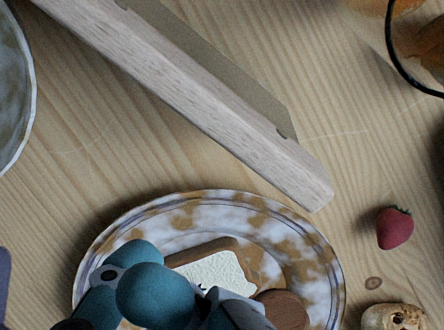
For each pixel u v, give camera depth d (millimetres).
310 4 354
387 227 400
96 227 419
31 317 453
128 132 387
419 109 385
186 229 406
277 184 280
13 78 347
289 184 280
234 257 411
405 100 382
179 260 413
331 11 356
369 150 397
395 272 443
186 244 421
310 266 420
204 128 266
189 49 320
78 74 369
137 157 395
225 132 267
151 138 390
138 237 406
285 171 277
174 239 418
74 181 402
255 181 406
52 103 377
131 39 247
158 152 394
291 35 362
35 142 389
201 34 360
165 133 388
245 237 417
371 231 426
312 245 411
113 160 396
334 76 374
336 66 371
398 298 454
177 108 261
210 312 171
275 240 410
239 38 362
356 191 411
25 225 417
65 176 400
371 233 427
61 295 445
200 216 400
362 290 449
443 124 390
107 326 190
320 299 433
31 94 307
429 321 465
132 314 160
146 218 398
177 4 352
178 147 393
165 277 163
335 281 422
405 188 411
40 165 396
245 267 415
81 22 243
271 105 357
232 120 265
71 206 411
